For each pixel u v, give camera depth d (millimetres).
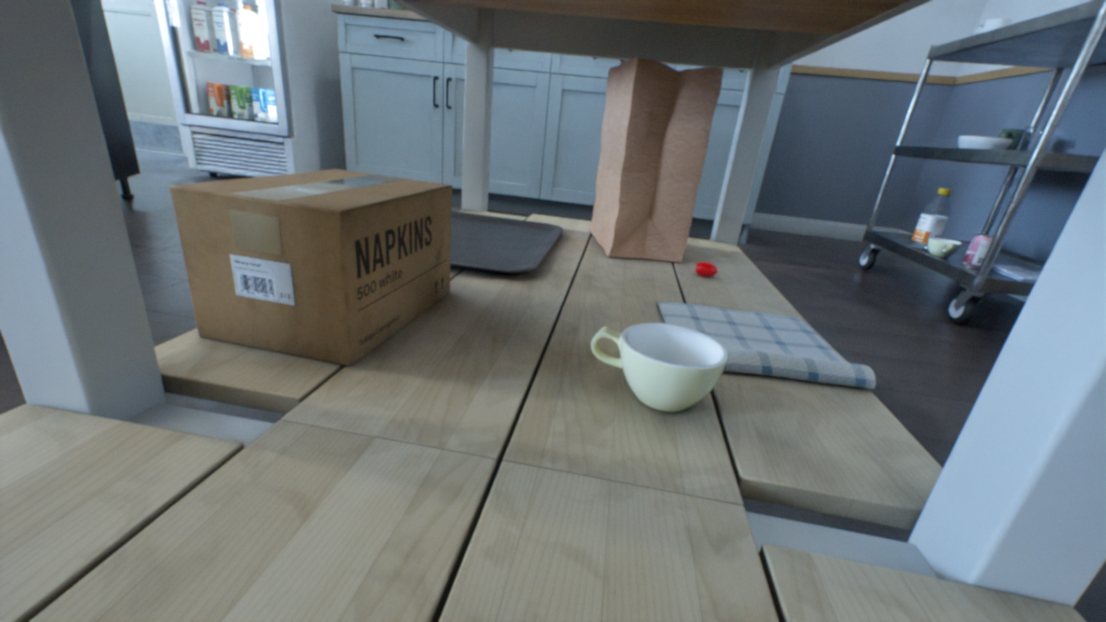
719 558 295
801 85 2654
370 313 481
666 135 891
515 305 660
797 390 509
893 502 359
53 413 361
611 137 986
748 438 417
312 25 2543
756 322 672
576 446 382
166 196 2156
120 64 3303
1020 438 281
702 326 639
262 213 423
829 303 1640
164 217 1822
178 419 399
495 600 255
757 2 579
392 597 251
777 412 463
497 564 275
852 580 290
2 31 286
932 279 2125
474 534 293
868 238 2109
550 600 258
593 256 955
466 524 299
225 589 247
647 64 830
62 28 314
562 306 705
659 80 846
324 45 2659
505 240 990
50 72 311
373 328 492
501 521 304
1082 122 1807
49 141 315
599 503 327
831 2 553
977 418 313
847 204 2827
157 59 3251
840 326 1433
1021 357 288
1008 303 1867
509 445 376
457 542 286
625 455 378
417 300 580
